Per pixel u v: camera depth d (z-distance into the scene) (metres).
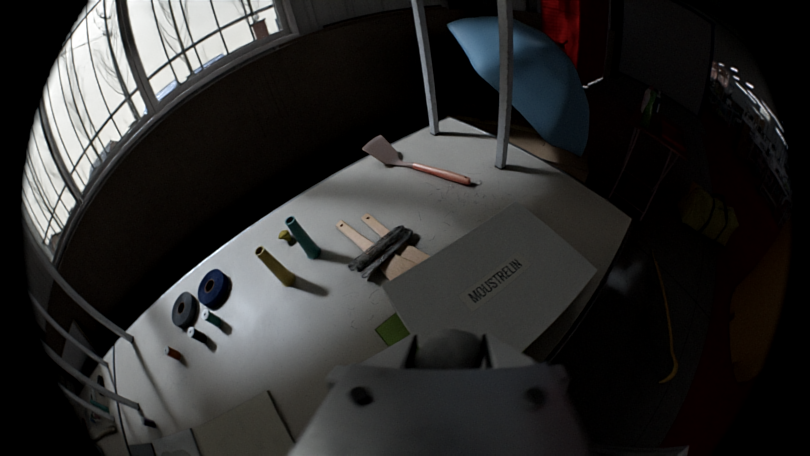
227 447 0.243
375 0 1.006
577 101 0.717
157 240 0.853
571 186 0.593
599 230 0.483
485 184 0.648
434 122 0.820
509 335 0.230
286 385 0.366
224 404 0.324
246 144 0.996
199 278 0.579
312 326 0.451
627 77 3.734
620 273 1.063
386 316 0.449
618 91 2.949
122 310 0.737
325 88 1.089
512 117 1.230
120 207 0.608
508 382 0.053
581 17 1.928
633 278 1.013
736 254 0.634
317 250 0.570
